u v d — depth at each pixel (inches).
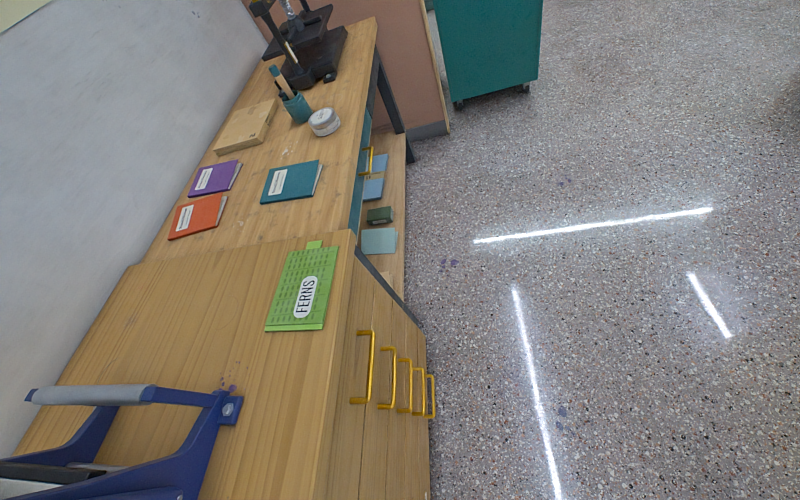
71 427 19.88
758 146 47.23
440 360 43.97
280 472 14.54
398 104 66.28
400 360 29.10
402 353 30.87
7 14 23.32
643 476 31.43
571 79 69.42
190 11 40.36
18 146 22.85
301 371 17.11
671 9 72.44
